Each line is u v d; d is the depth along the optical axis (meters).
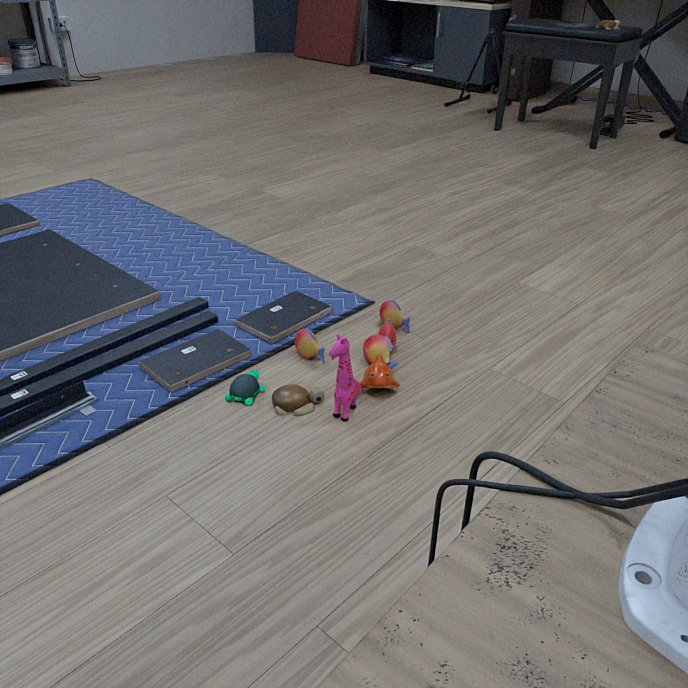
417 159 2.979
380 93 4.173
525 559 0.370
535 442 1.336
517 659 0.319
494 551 0.374
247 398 1.424
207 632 0.965
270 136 3.273
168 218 2.322
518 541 0.381
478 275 1.982
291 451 1.302
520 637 0.329
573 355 1.614
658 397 0.501
